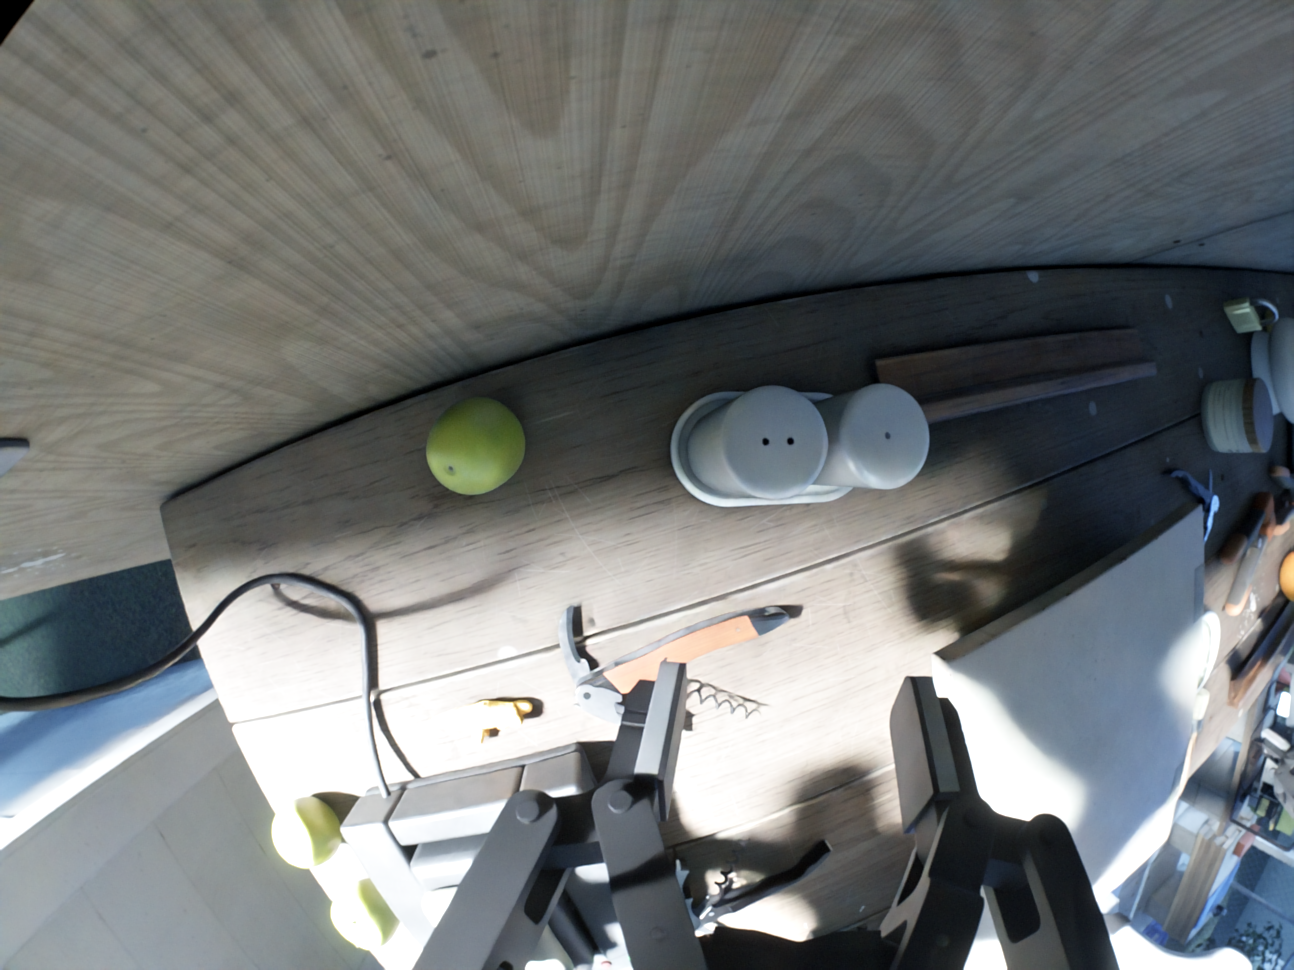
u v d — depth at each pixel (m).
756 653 0.298
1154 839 0.319
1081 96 0.089
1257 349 0.360
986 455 0.312
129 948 0.213
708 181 0.133
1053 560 0.328
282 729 0.260
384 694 0.271
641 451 0.280
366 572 0.263
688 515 0.287
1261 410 0.290
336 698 0.266
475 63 0.063
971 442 0.310
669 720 0.116
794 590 0.298
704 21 0.066
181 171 0.051
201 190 0.059
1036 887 0.072
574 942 0.234
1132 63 0.067
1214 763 1.470
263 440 0.235
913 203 0.174
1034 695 0.261
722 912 0.297
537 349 0.271
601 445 0.277
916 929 0.065
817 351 0.290
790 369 0.288
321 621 0.261
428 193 0.098
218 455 0.221
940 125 0.112
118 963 0.185
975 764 0.259
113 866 0.256
